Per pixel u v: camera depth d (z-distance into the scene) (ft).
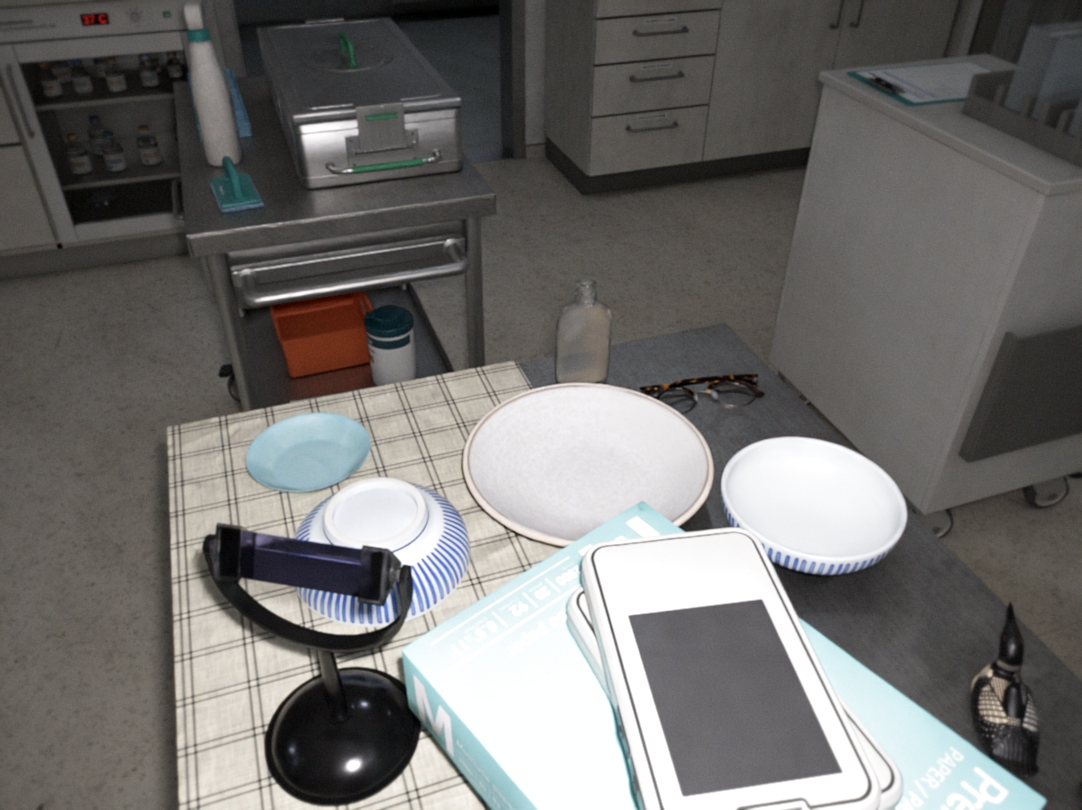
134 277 9.840
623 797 1.524
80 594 6.183
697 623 1.620
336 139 4.764
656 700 1.488
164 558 6.463
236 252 4.777
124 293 9.553
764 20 10.892
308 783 1.923
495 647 1.776
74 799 4.986
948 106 5.744
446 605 2.366
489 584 2.427
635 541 1.785
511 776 1.555
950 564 2.510
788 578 2.462
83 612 6.055
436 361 6.927
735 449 2.912
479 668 1.735
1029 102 5.151
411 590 1.709
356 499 2.462
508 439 2.794
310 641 1.848
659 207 11.472
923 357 5.962
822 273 6.840
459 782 1.963
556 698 1.681
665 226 11.019
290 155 5.296
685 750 1.415
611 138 11.109
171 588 6.234
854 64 11.703
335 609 2.285
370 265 4.949
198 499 2.688
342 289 4.653
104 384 8.200
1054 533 6.758
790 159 12.580
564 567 1.949
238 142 5.150
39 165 9.030
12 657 5.753
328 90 4.947
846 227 6.457
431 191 4.890
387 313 6.378
